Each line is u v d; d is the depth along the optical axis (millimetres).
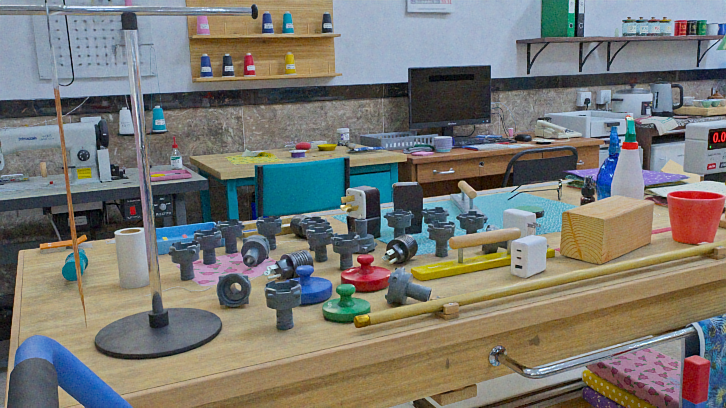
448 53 3870
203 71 3202
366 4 3598
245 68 3296
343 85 3586
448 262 1237
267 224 1397
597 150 3655
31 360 503
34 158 3003
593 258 1253
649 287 1159
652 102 4338
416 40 3765
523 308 1041
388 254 1247
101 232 2946
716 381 1183
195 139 3301
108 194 2499
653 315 1234
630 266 1173
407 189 1499
